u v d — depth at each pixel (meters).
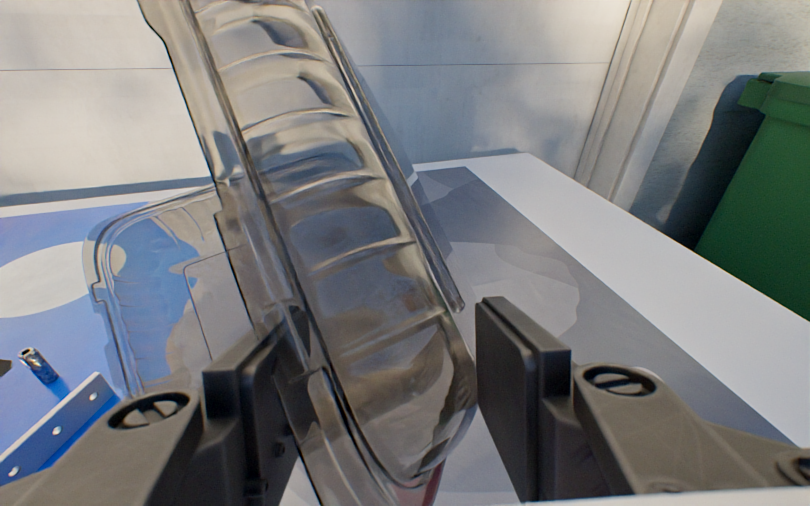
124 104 0.880
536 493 0.063
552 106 1.220
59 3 0.750
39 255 0.635
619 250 0.710
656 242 0.738
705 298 0.602
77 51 0.803
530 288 0.606
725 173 1.436
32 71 0.800
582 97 1.234
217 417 0.057
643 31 1.096
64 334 0.495
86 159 0.920
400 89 1.049
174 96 0.901
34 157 0.886
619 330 0.535
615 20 1.114
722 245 1.248
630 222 0.801
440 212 0.807
